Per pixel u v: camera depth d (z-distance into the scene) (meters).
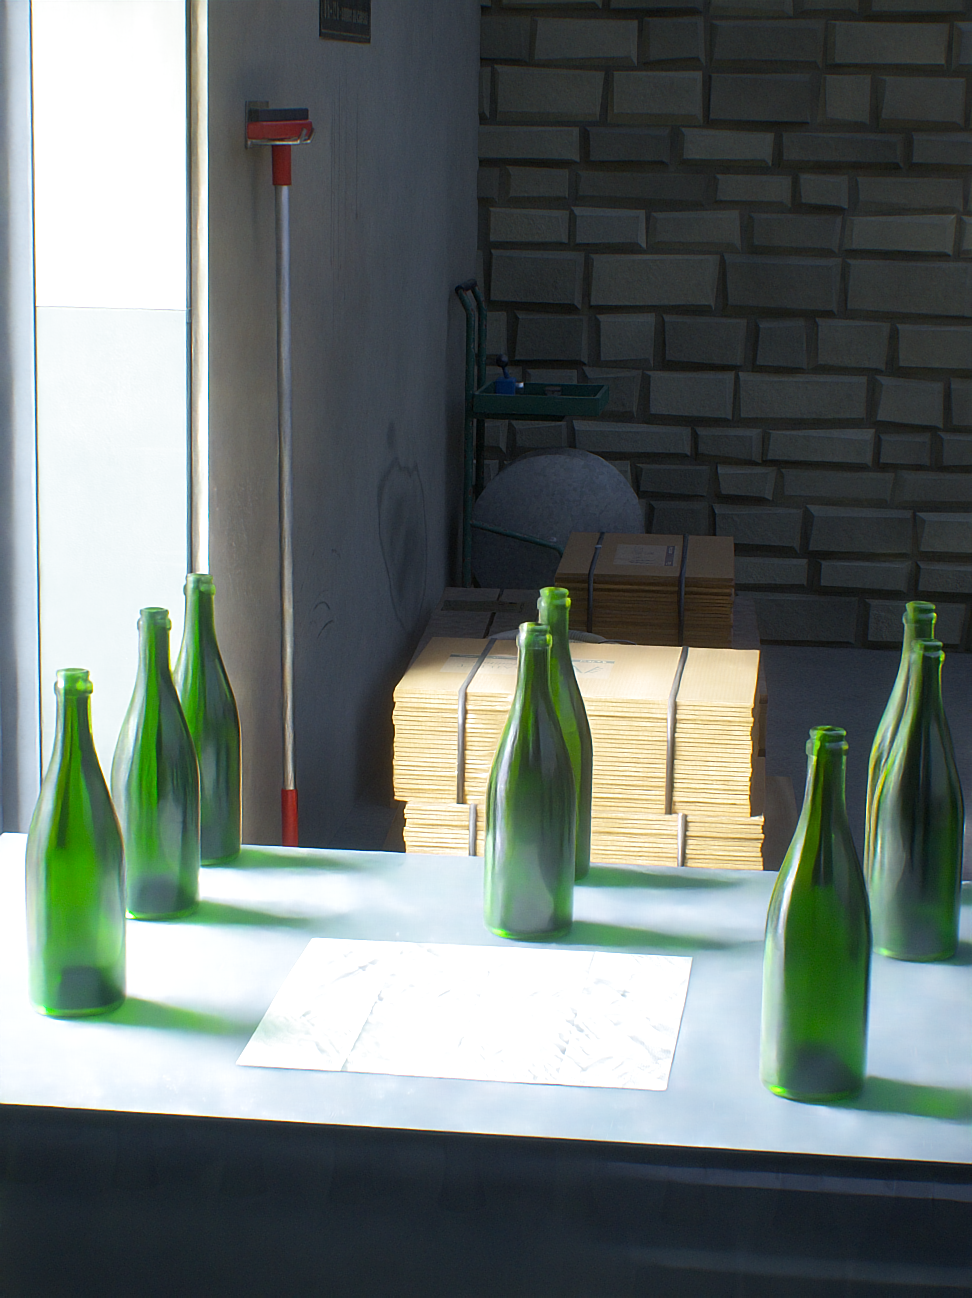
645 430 7.931
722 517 7.939
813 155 7.712
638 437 7.933
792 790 5.749
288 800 4.979
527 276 7.871
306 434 5.366
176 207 4.406
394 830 5.379
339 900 2.765
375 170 6.058
